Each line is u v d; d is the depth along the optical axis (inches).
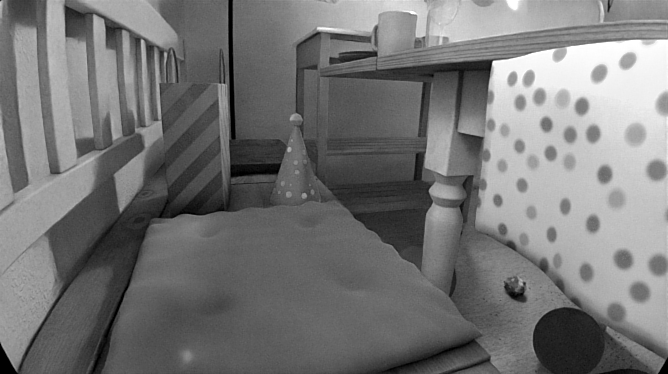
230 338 9.48
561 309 30.63
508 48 12.12
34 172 12.28
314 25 70.75
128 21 19.67
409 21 25.05
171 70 38.57
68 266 14.77
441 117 20.80
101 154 15.73
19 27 10.59
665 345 6.19
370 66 24.40
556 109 10.11
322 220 19.23
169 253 14.21
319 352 9.46
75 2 12.43
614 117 8.05
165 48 32.60
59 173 11.72
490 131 13.41
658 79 6.88
